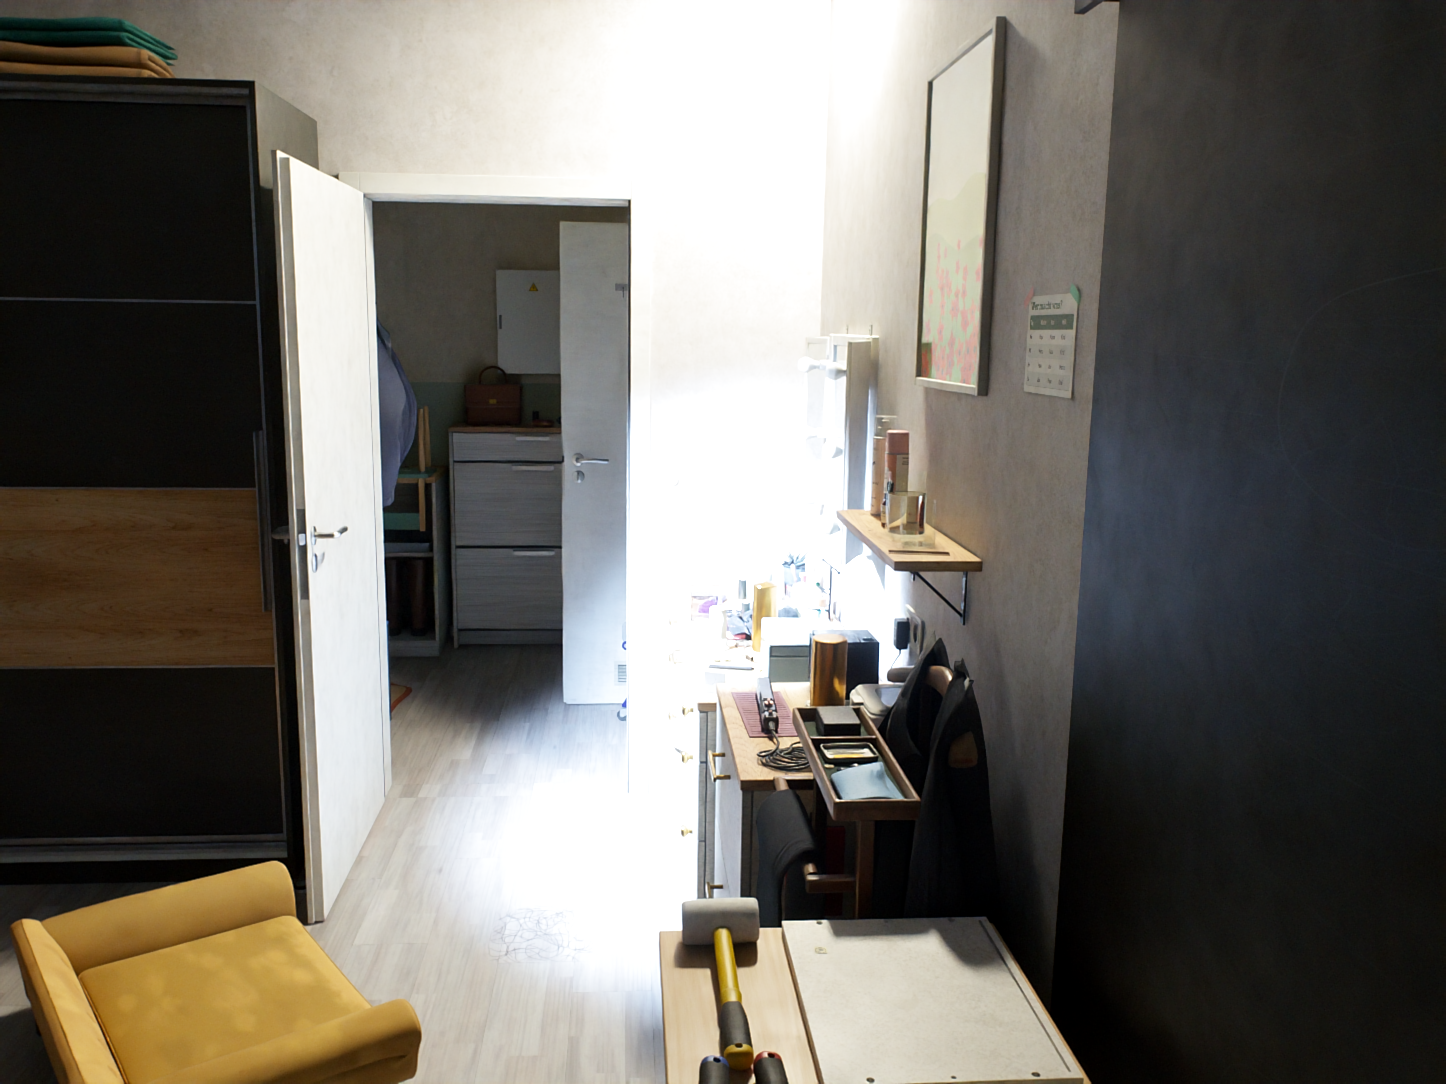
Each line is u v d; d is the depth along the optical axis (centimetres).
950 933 161.2
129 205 320.2
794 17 381.0
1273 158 106.9
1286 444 104.7
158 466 332.6
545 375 611.0
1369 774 93.0
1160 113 129.4
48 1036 235.2
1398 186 89.6
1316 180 100.2
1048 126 183.9
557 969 307.1
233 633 342.2
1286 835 104.6
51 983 247.7
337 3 370.2
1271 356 107.1
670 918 334.3
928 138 252.0
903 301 279.6
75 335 324.9
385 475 422.5
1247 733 111.2
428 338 603.5
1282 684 105.3
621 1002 292.6
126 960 277.5
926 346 254.8
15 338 323.9
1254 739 110.0
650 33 378.6
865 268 323.9
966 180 225.0
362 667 376.0
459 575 598.9
